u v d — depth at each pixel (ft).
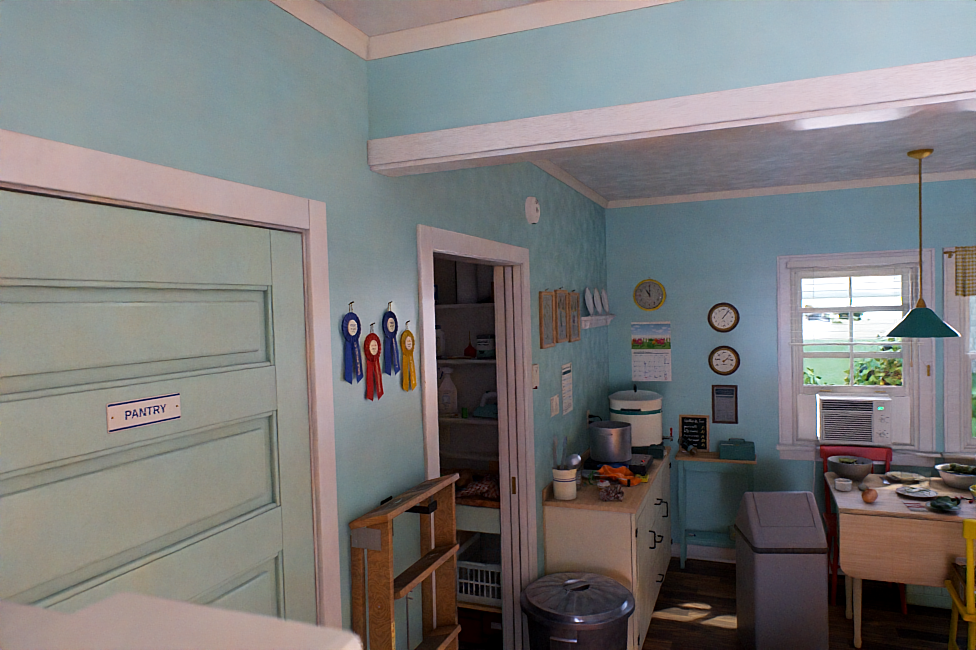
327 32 5.440
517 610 10.202
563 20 5.323
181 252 4.054
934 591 12.611
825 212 14.072
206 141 4.243
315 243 5.204
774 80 4.792
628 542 10.313
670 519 14.517
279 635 0.906
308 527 5.168
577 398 13.059
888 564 10.793
